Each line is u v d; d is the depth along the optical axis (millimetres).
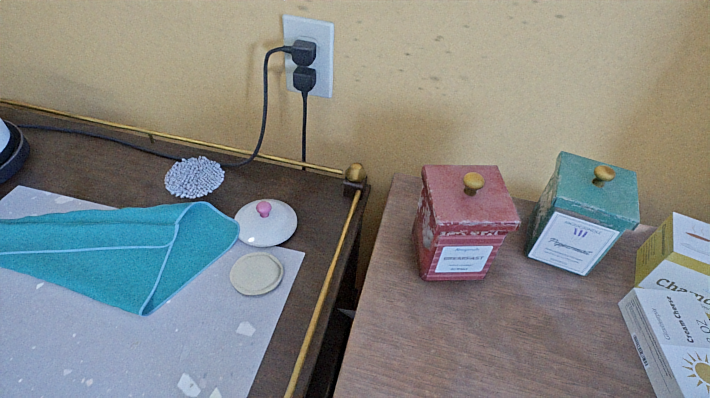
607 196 440
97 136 699
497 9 488
